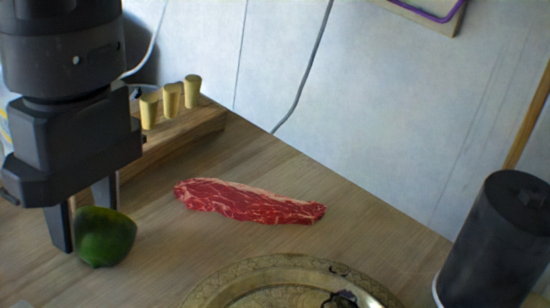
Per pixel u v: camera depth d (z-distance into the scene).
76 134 0.372
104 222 0.416
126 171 0.516
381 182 1.337
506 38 0.995
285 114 1.447
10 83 0.342
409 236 0.529
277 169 0.582
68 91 0.340
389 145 1.278
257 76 1.454
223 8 1.430
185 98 0.590
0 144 1.885
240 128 0.630
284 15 1.315
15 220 0.468
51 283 0.422
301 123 1.425
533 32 0.954
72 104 0.357
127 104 0.406
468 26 1.036
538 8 0.928
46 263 0.437
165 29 1.611
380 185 1.343
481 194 0.392
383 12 1.145
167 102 0.560
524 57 0.986
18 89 0.340
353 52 1.236
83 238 0.414
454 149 1.170
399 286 0.477
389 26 1.150
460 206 1.218
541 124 1.017
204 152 0.587
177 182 0.543
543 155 1.039
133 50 1.753
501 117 1.069
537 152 1.045
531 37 0.961
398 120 1.234
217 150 0.593
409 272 0.491
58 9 0.293
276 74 1.410
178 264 0.462
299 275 0.464
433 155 1.212
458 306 0.422
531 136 1.041
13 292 0.408
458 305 0.422
